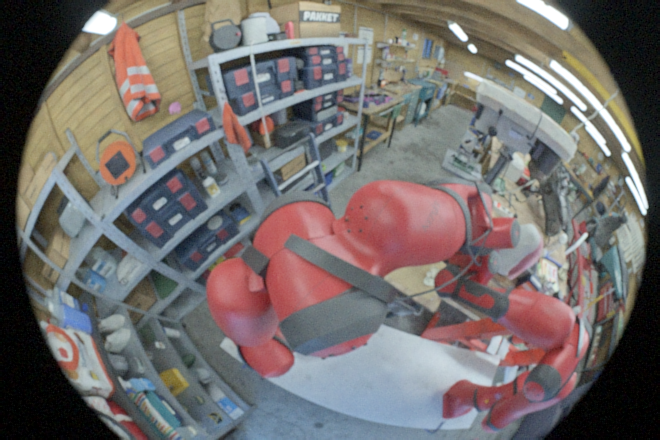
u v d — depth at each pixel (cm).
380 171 246.7
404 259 17.9
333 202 213.0
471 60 343.2
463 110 456.6
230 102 86.5
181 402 51.5
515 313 23.3
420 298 76.6
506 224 32.3
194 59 73.1
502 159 74.6
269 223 21.9
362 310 14.1
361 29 145.4
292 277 16.1
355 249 17.9
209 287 18.4
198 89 87.0
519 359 52.7
